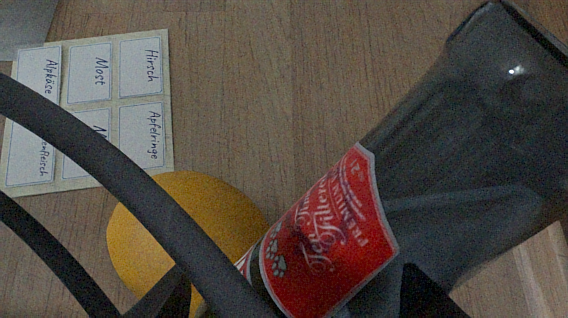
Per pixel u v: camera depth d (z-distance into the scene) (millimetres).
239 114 330
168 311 112
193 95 337
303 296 102
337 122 326
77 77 343
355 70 344
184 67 348
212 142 321
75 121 92
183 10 370
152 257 221
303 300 102
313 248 100
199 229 81
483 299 267
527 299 266
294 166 313
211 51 353
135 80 341
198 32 361
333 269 97
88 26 366
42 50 351
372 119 326
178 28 363
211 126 326
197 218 224
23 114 91
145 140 321
